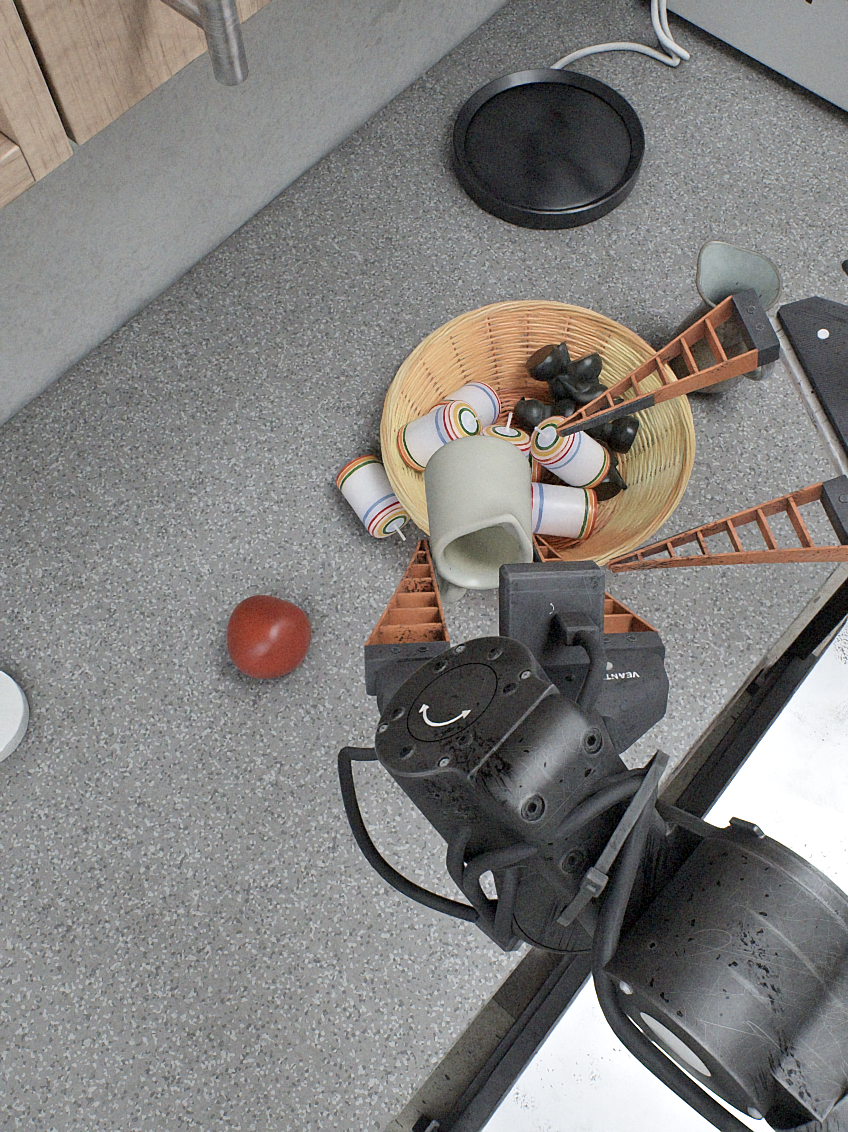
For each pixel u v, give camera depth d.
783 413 0.951
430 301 1.002
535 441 0.859
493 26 1.141
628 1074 0.707
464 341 0.920
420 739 0.339
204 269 1.018
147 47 0.397
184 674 0.859
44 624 0.877
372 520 0.875
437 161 1.069
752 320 0.590
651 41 1.131
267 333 0.989
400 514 0.879
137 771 0.828
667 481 0.865
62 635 0.873
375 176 1.062
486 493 0.560
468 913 0.388
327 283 1.011
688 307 0.997
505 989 1.617
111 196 0.897
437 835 0.807
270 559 0.898
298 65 0.975
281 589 0.888
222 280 1.013
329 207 1.047
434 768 0.324
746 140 1.076
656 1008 0.291
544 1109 0.700
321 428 0.948
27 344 0.928
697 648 0.864
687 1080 0.308
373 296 1.005
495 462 0.574
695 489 0.921
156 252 0.982
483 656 0.354
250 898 0.790
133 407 0.958
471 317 0.911
